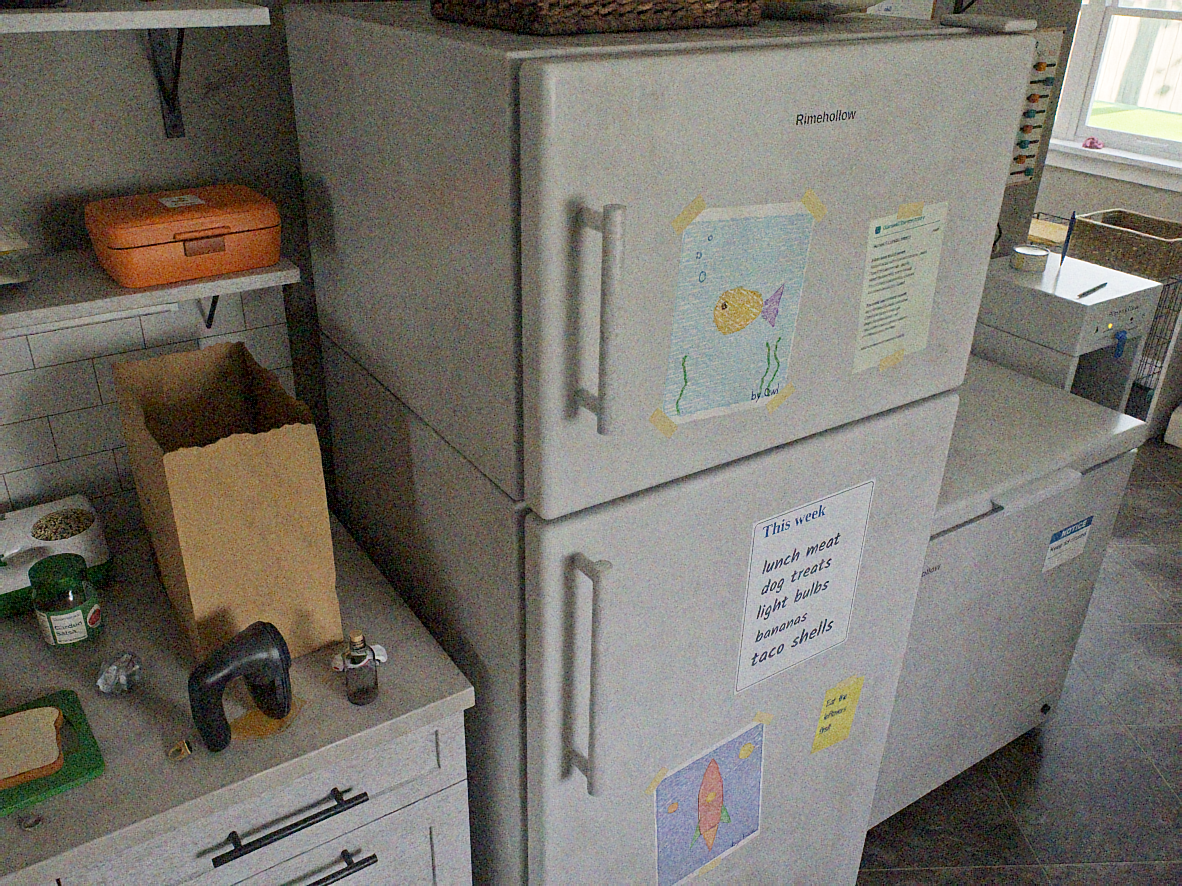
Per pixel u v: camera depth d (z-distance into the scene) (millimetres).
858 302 1222
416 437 1343
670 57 938
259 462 1193
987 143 1237
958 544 1883
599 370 972
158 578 1477
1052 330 2310
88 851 1061
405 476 1418
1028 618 2189
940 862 2153
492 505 1185
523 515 1145
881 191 1165
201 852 1188
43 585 1269
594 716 1173
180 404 1399
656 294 1037
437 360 1218
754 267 1099
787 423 1241
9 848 1049
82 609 1303
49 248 1373
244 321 1556
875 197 1163
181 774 1144
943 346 1359
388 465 1469
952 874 2127
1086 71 4387
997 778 2370
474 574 1287
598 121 914
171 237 1238
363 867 1287
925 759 2188
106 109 1344
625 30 1094
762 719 1486
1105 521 2208
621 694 1275
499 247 1011
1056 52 2389
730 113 995
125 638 1357
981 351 2486
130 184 1397
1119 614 2952
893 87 1107
